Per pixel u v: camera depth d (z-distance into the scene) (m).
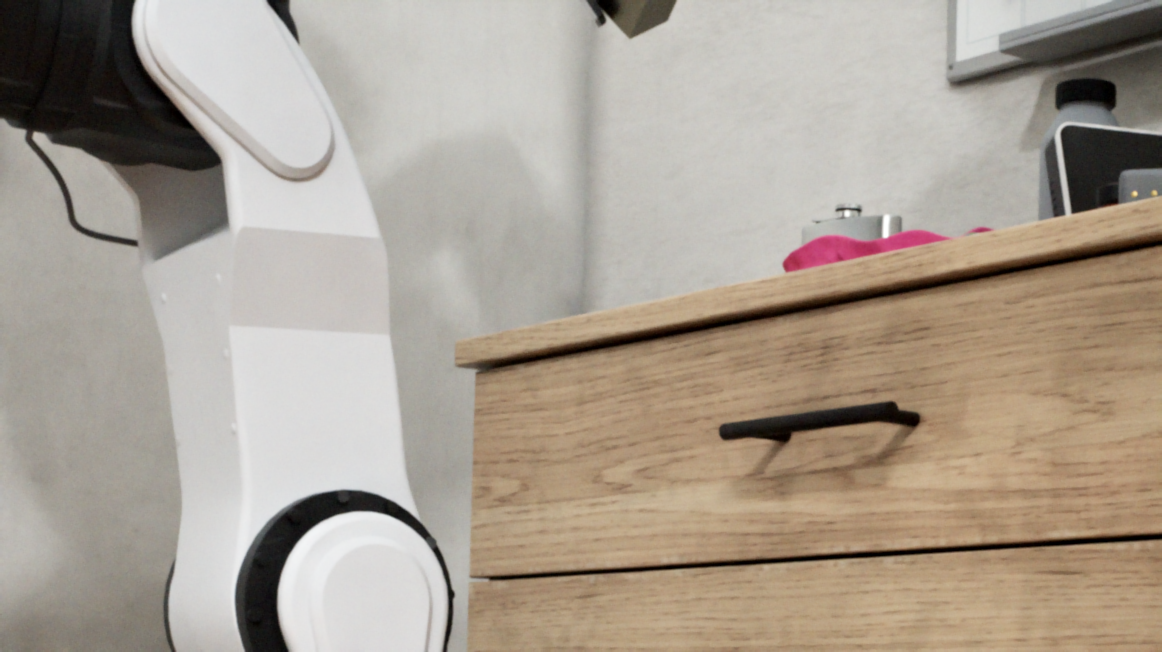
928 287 1.587
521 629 1.915
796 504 1.662
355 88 2.503
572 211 2.670
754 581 1.693
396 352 2.530
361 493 1.527
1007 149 2.175
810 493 1.651
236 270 1.480
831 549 1.632
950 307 1.553
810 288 1.642
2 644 2.263
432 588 1.528
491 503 1.956
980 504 1.524
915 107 2.272
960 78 2.212
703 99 2.524
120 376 2.339
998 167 2.183
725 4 2.502
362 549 1.490
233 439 1.504
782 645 1.667
